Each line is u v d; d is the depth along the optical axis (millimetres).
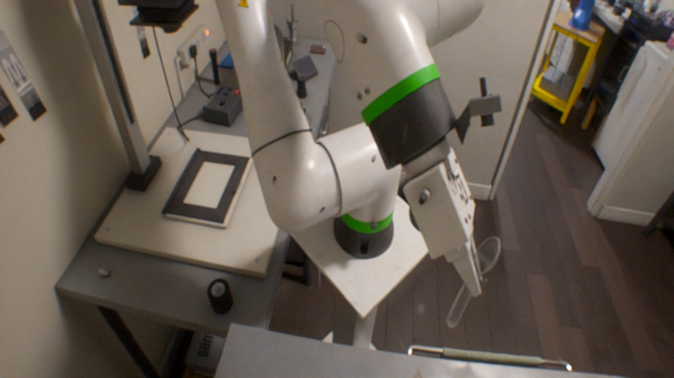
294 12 1697
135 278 886
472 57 1815
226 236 970
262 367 674
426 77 380
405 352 1659
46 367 840
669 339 1737
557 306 1847
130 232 952
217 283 843
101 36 805
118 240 931
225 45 1753
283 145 630
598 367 1627
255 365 675
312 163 652
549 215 2293
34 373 806
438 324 1760
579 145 2851
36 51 737
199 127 1310
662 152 1951
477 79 1882
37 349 810
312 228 886
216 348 1392
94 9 770
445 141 409
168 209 996
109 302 843
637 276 1999
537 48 1751
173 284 886
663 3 2757
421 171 404
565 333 1744
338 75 1982
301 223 655
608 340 1722
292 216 642
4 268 712
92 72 914
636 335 1744
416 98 376
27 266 767
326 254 839
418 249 864
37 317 804
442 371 690
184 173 1088
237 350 691
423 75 378
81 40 860
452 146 2153
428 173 373
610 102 2600
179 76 1373
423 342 1696
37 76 747
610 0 2921
